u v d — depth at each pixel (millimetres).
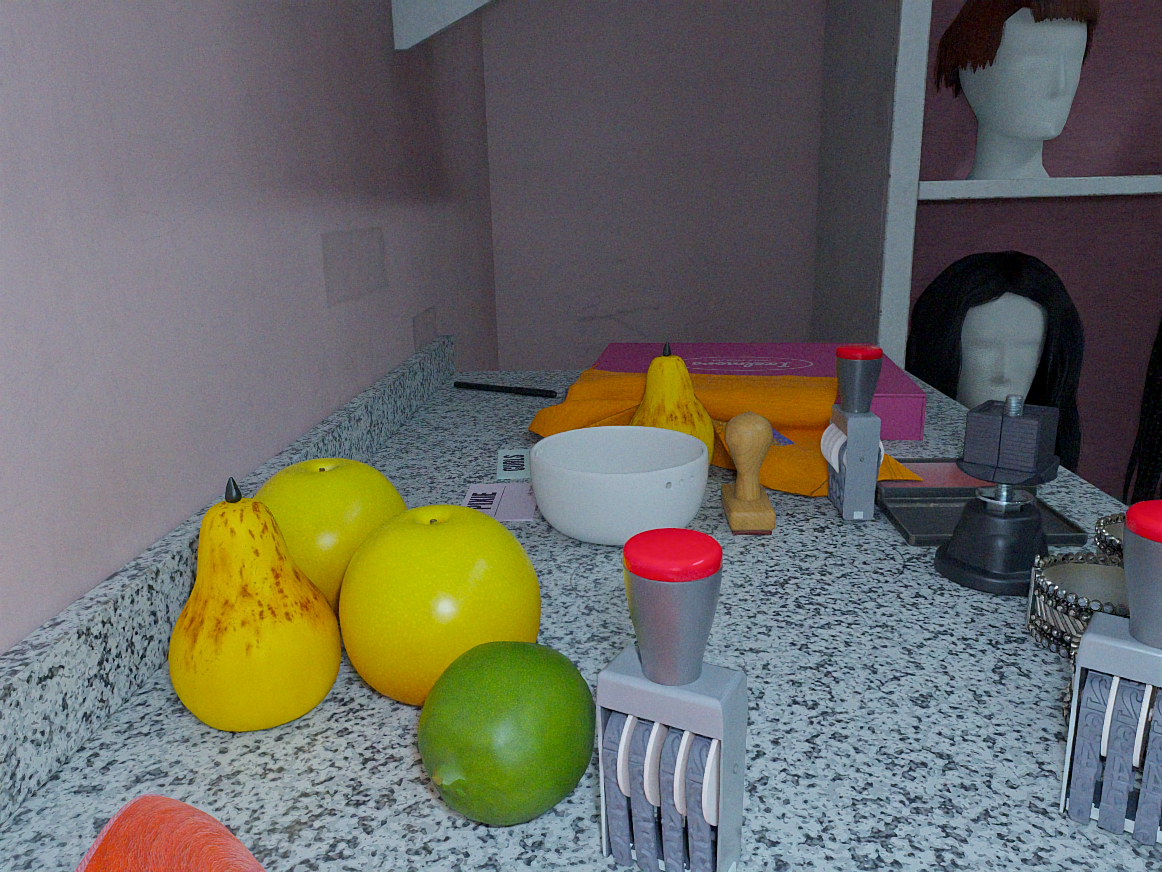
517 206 1616
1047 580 423
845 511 588
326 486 450
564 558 549
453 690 302
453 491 683
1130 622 286
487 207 1580
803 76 1532
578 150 1584
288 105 652
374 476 473
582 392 820
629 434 640
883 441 789
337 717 384
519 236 1630
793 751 353
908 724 369
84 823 322
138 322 449
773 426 789
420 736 306
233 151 559
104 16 422
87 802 333
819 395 785
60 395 387
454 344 1266
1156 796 284
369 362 849
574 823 315
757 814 317
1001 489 493
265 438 604
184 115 498
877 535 573
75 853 307
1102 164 1505
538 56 1545
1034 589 438
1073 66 1217
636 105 1559
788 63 1527
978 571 488
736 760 271
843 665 416
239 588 362
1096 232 1536
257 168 596
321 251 719
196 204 511
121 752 364
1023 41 1203
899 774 337
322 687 379
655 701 266
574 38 1534
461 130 1337
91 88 411
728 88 1543
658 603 252
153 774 349
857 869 290
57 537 383
